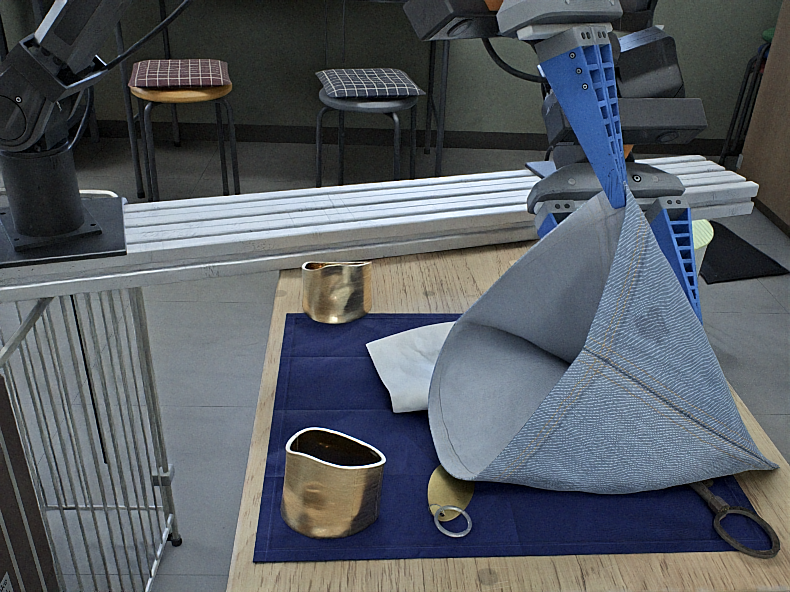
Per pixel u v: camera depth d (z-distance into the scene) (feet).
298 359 2.140
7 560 3.206
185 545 4.293
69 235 2.392
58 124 2.325
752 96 10.372
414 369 2.020
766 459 1.726
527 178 3.109
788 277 7.533
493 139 10.560
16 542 3.285
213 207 2.720
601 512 1.673
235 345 6.079
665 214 2.036
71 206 2.392
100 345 6.001
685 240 2.039
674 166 3.313
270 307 6.618
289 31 9.771
